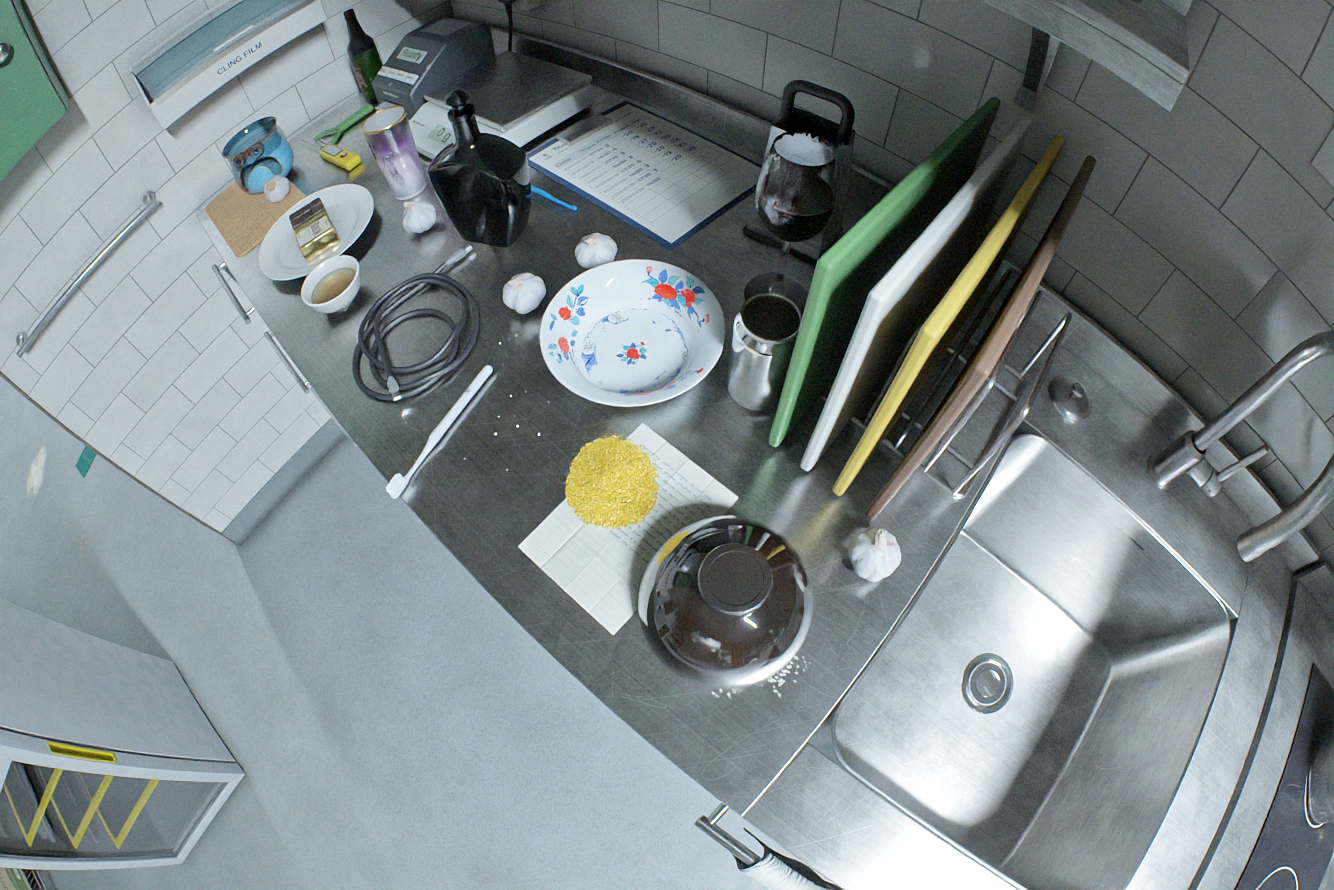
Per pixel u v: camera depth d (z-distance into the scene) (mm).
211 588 1416
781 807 453
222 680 1294
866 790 456
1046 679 724
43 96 364
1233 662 468
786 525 571
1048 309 654
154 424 1032
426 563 1472
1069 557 693
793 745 479
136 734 864
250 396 1261
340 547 1487
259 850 1079
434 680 1336
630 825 1188
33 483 1564
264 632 1368
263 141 760
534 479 595
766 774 467
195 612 1379
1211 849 370
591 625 530
